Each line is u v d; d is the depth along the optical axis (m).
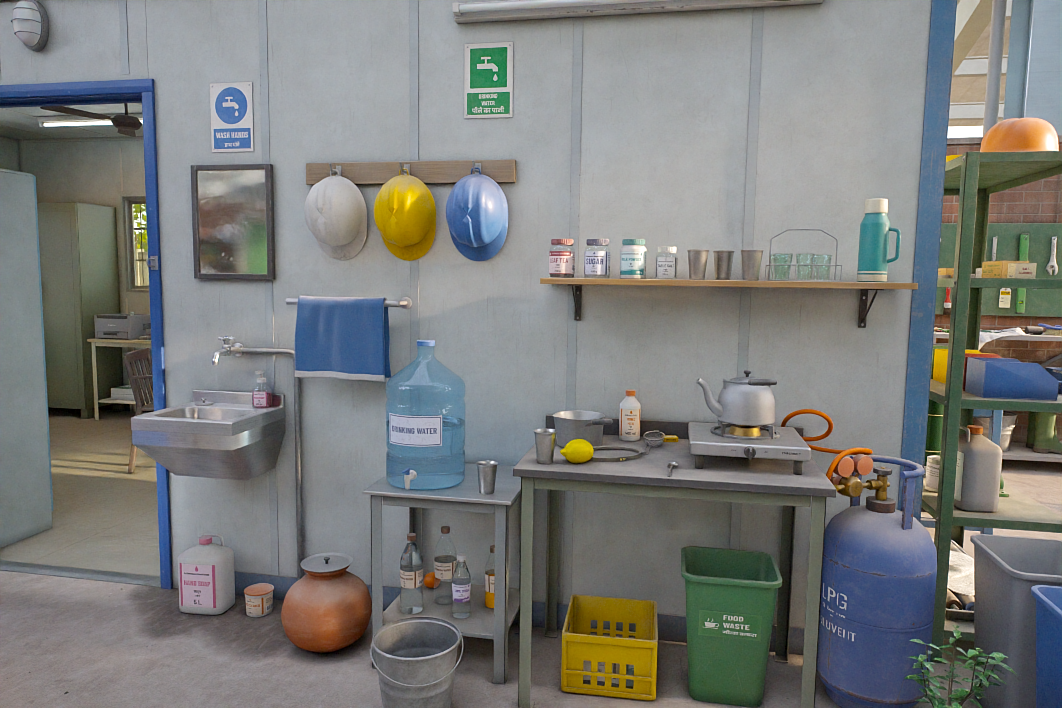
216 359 2.760
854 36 2.373
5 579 3.140
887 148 2.386
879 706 2.180
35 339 3.650
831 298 2.464
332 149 2.753
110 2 2.870
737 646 2.243
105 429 6.225
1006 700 2.117
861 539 2.177
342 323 2.666
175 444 2.595
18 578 3.153
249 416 2.658
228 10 2.779
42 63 2.954
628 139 2.541
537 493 2.730
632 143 2.540
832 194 2.432
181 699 2.268
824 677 2.286
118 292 6.986
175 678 2.386
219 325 2.916
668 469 2.160
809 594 2.044
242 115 2.805
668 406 2.605
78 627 2.722
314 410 2.872
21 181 3.543
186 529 3.037
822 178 2.433
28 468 3.636
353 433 2.850
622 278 2.423
